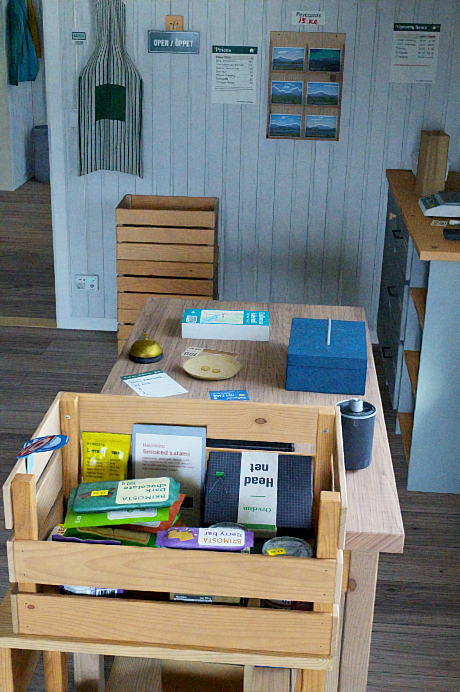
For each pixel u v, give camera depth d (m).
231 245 4.703
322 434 1.500
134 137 4.485
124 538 1.362
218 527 1.391
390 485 1.766
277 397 2.124
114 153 4.490
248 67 4.384
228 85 4.420
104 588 1.331
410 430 3.682
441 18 4.246
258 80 4.405
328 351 2.148
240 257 4.729
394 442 3.798
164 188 4.625
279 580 1.280
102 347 4.689
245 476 1.469
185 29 4.348
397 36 4.284
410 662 2.575
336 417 1.480
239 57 4.371
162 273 4.428
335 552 1.268
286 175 4.555
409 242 3.597
